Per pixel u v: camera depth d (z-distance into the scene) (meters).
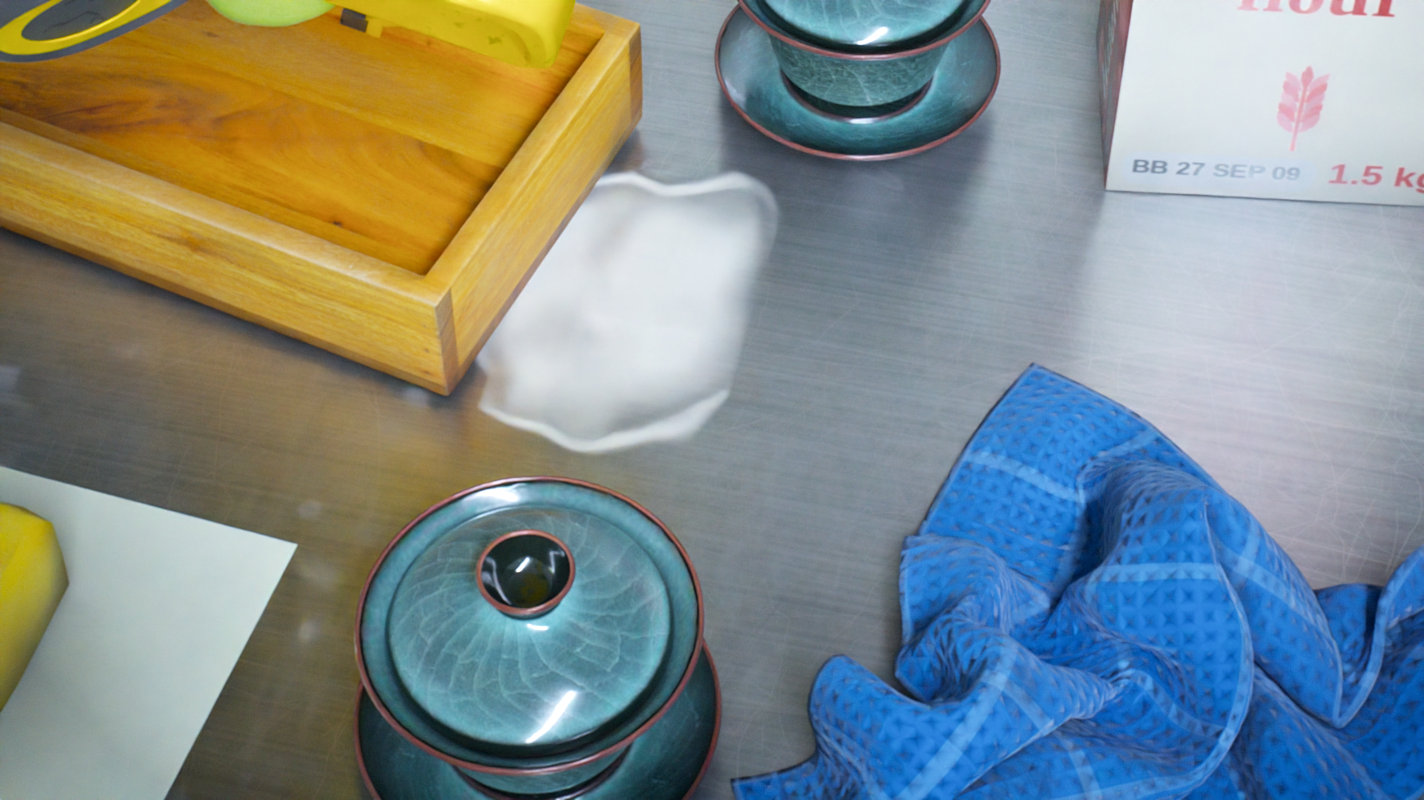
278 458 0.833
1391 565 0.805
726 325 0.878
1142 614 0.743
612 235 0.909
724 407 0.850
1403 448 0.840
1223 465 0.834
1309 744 0.734
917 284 0.892
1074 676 0.733
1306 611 0.766
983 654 0.720
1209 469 0.833
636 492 0.824
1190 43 0.875
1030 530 0.811
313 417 0.846
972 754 0.697
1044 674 0.722
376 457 0.834
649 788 0.730
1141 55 0.880
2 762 0.748
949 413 0.849
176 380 0.857
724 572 0.801
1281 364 0.866
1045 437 0.826
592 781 0.732
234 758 0.750
